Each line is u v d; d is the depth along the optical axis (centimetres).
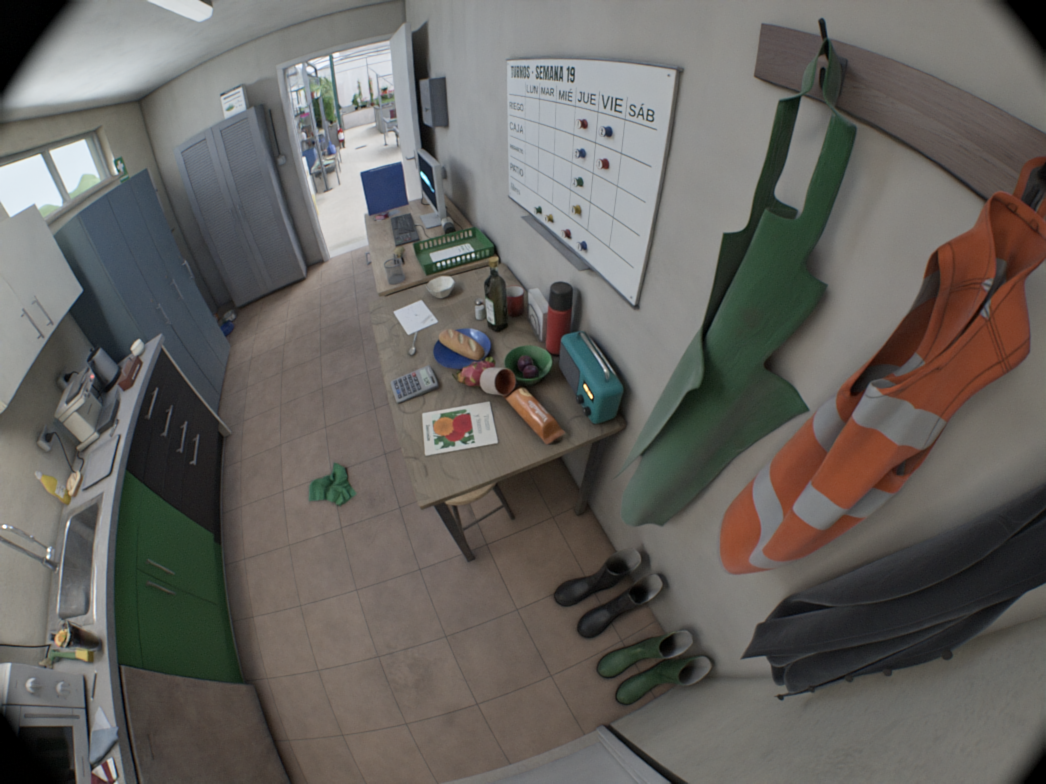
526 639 133.4
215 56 109.0
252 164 189.4
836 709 33.4
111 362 96.2
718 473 75.6
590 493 165.2
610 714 111.4
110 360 95.6
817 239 34.6
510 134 108.1
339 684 112.2
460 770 93.3
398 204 216.2
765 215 37.1
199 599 98.6
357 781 81.7
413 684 117.5
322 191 480.4
